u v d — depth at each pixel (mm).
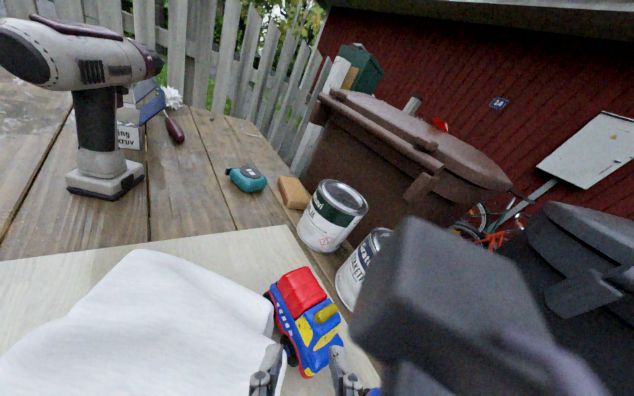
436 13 2710
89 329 132
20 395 130
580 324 285
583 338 283
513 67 2262
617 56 1760
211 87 3708
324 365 186
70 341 130
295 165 1449
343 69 1106
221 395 163
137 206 291
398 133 447
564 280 283
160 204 311
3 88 367
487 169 384
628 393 255
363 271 278
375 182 536
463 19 2542
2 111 324
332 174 664
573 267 289
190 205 335
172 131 463
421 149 412
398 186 487
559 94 2012
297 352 197
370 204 553
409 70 3139
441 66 2800
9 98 353
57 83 172
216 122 664
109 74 209
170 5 831
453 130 2719
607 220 298
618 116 1682
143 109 405
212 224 323
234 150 560
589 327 279
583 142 1832
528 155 2192
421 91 3015
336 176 650
